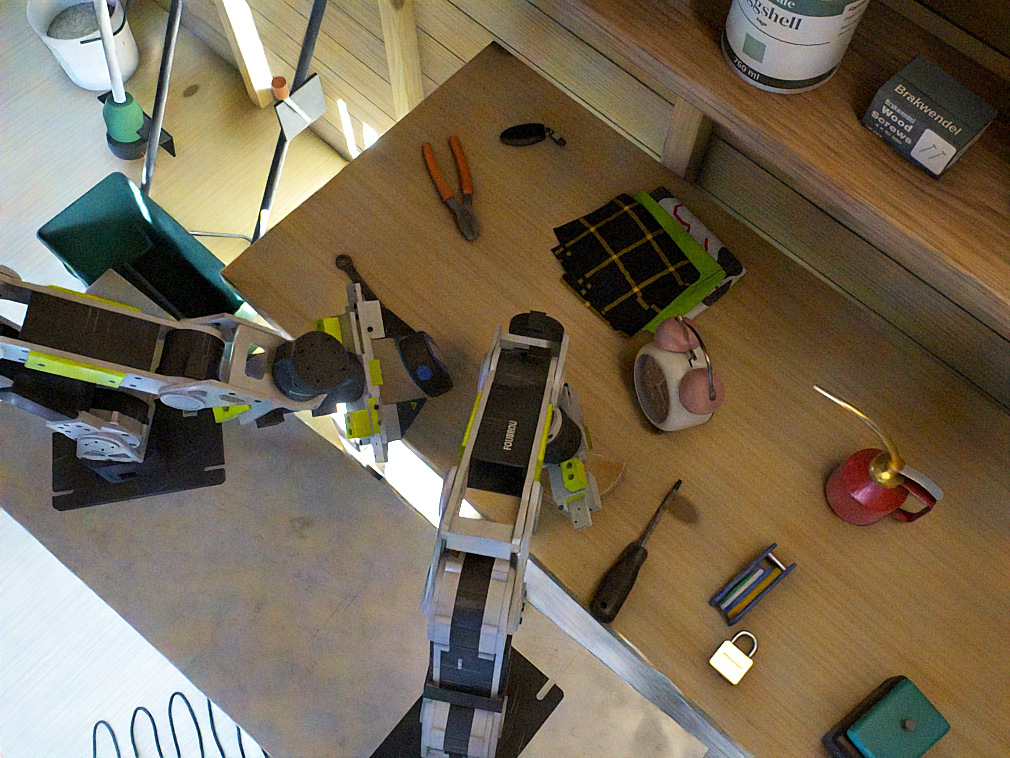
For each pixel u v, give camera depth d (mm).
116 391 1082
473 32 1595
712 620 1140
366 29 1865
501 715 968
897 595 1152
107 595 1176
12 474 1234
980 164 855
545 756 1109
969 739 1091
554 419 1053
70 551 1197
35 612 2023
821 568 1164
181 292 2206
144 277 2220
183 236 2029
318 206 1356
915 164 852
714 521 1185
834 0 779
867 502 1119
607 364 1265
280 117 1694
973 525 1185
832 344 1278
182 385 921
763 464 1214
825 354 1272
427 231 1341
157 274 2223
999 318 824
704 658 1123
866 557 1169
